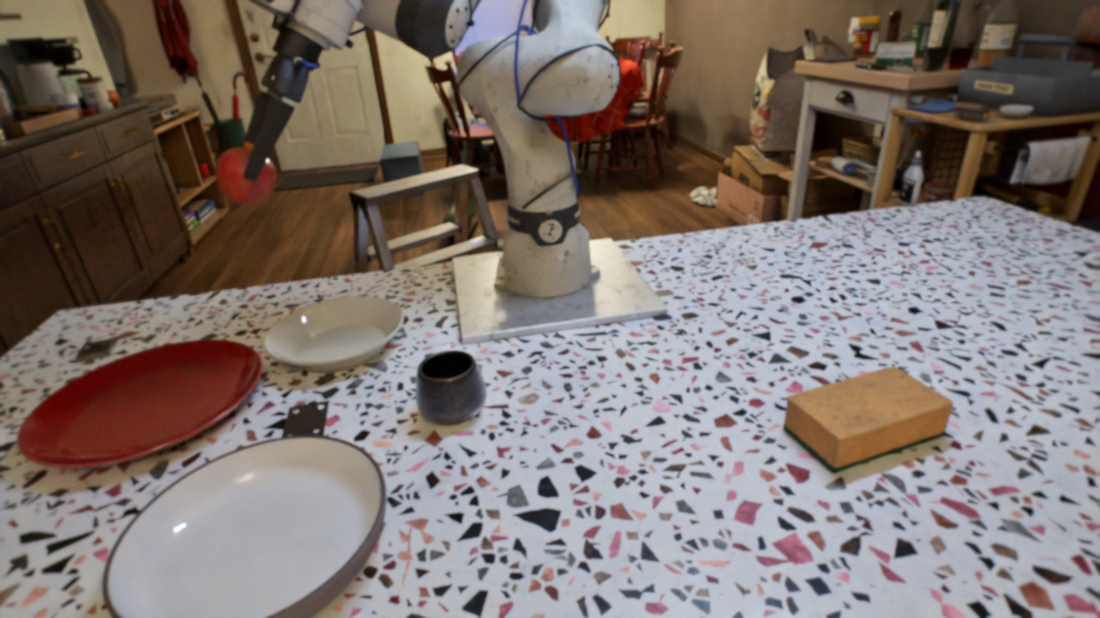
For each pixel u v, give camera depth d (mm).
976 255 1050
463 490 609
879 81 2037
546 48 814
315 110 4954
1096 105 1620
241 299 1067
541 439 674
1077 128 1870
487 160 4488
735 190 3299
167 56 4530
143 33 4501
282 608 486
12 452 710
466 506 590
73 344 950
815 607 472
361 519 567
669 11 5000
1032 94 1635
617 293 967
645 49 4186
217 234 3692
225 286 2945
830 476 597
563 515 572
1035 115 1641
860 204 2986
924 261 1040
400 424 714
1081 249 1046
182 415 741
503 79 847
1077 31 1855
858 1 2812
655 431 675
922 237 1138
